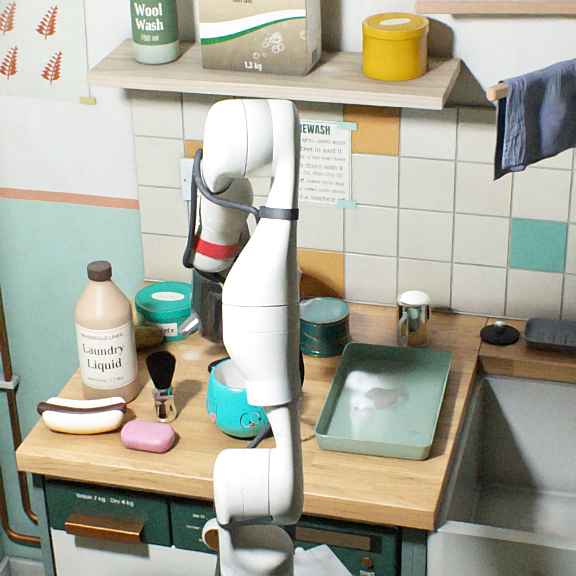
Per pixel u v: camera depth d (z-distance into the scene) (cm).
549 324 251.7
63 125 264.0
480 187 246.2
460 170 245.7
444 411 229.7
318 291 265.1
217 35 231.4
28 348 291.4
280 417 161.7
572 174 240.8
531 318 252.0
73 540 233.3
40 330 288.4
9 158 270.6
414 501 208.1
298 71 230.2
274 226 160.3
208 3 229.3
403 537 215.4
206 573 228.8
